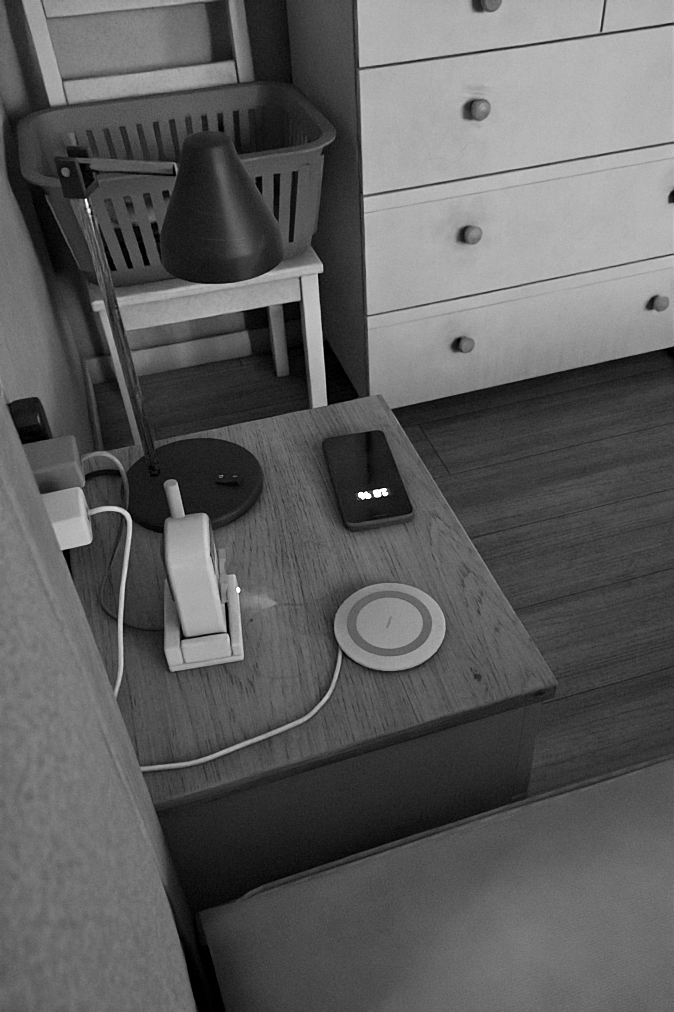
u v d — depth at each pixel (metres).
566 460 1.813
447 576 0.824
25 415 0.746
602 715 1.346
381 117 1.434
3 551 0.310
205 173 0.674
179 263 0.704
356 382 1.858
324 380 1.700
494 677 0.735
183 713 0.721
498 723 0.760
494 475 1.786
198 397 2.045
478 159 1.531
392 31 1.357
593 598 1.524
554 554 1.608
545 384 2.026
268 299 1.563
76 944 0.253
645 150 1.621
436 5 1.353
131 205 1.528
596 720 1.340
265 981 0.521
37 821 0.246
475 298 1.710
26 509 0.382
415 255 1.611
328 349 2.184
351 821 0.789
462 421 1.932
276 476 0.948
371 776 0.752
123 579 0.711
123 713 0.724
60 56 1.665
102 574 0.846
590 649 1.441
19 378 0.960
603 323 1.849
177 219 0.694
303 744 0.694
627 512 1.686
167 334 2.085
